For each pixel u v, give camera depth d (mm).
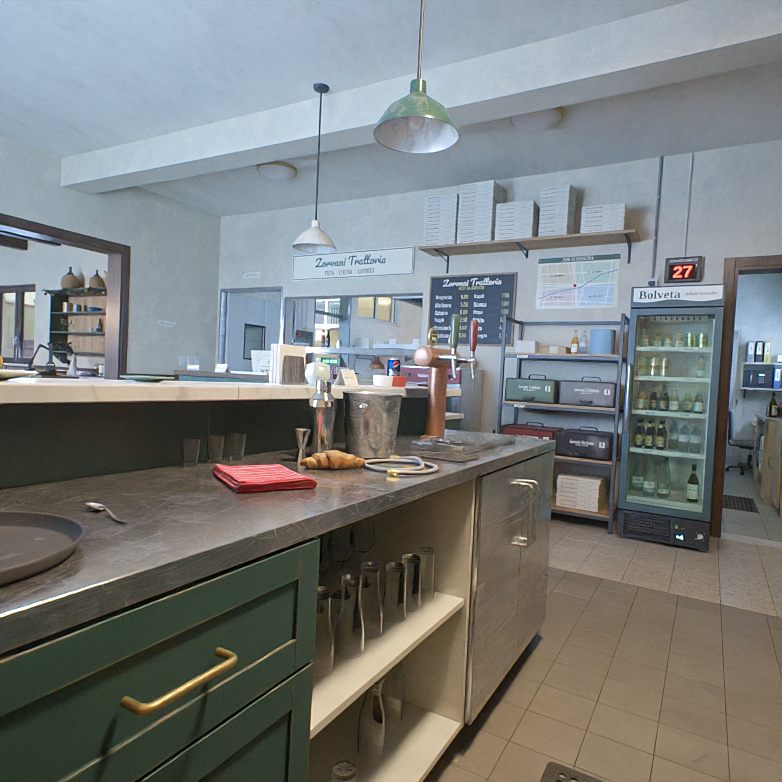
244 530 847
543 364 5146
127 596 653
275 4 2987
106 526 837
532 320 5196
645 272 4730
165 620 703
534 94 3249
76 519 867
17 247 9176
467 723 1707
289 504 1025
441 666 1722
